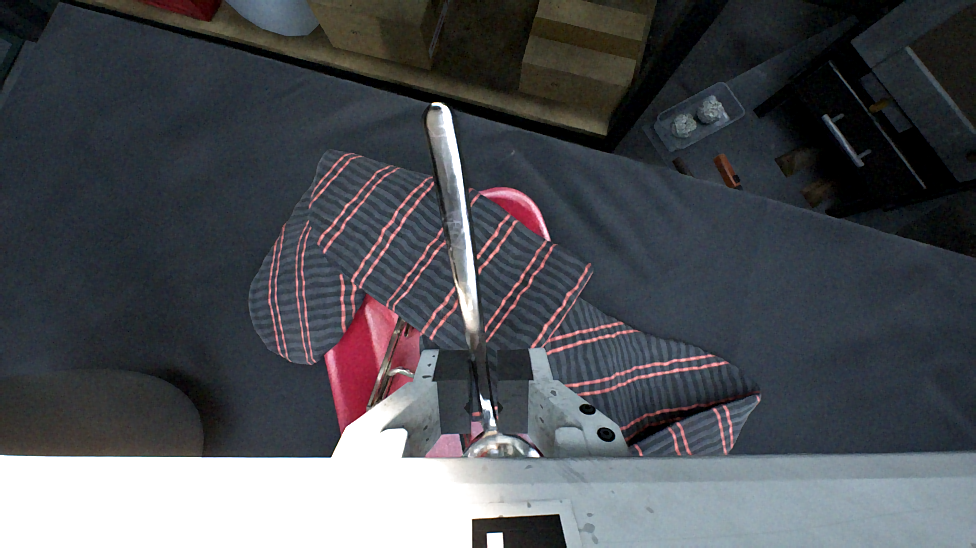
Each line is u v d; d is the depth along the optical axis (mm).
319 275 214
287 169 254
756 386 215
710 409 202
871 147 799
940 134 679
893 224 985
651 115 1044
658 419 221
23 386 150
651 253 242
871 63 721
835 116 834
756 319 235
